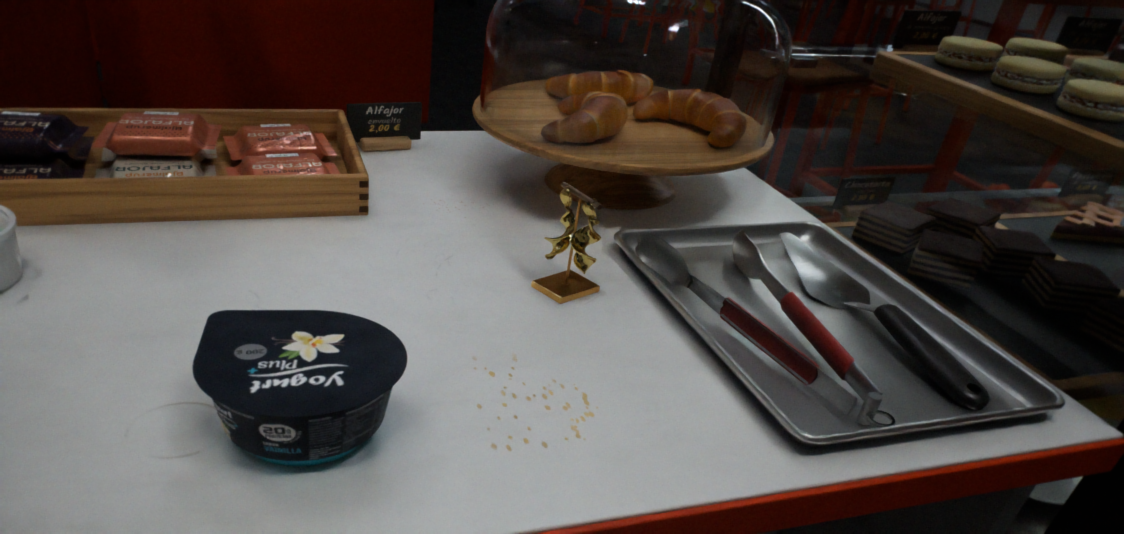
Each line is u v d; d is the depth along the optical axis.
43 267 0.629
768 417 0.553
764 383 0.584
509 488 0.471
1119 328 0.781
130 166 0.726
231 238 0.699
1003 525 0.665
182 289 0.621
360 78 3.074
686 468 0.501
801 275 0.721
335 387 0.447
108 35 2.771
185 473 0.456
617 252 0.747
